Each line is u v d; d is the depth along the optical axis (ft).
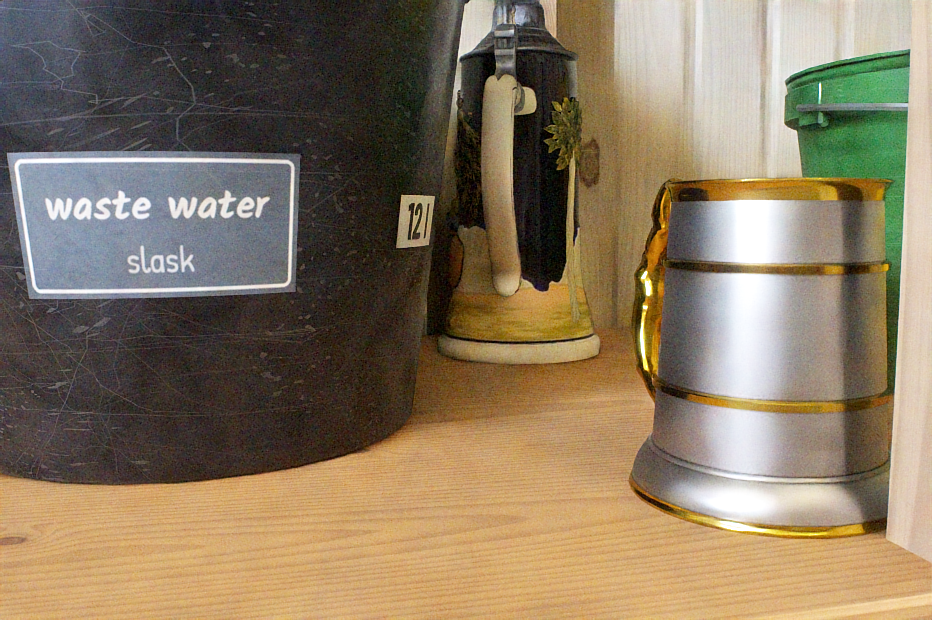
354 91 1.131
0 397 1.121
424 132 1.285
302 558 0.888
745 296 0.958
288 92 1.070
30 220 1.034
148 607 0.776
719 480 0.974
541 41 2.023
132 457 1.112
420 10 1.205
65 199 1.023
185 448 1.120
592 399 1.635
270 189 1.082
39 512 1.025
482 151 1.855
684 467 1.013
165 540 0.937
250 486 1.124
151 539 0.940
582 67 2.601
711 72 2.696
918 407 0.873
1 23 0.981
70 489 1.112
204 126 1.033
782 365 0.945
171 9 0.990
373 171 1.186
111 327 1.067
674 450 1.036
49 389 1.093
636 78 2.643
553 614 0.761
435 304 2.602
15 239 1.046
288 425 1.176
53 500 1.068
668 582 0.824
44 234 1.036
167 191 1.035
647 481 1.053
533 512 1.022
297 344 1.155
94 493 1.096
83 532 0.960
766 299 0.947
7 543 0.926
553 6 2.354
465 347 2.047
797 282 0.938
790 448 0.948
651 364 1.300
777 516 0.934
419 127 1.264
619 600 0.787
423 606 0.778
